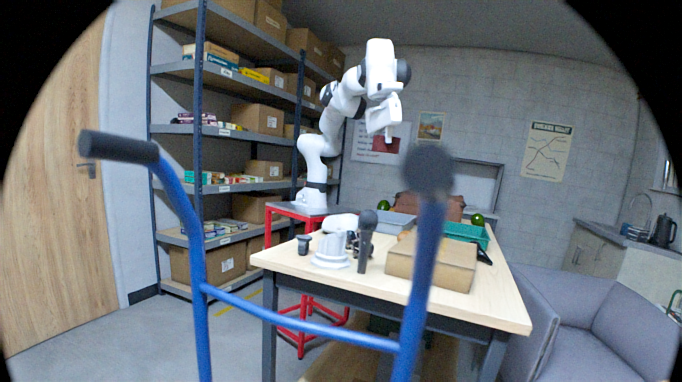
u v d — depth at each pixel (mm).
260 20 2050
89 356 1543
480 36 2740
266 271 861
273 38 2149
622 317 1252
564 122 2912
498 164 2889
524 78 2941
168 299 2282
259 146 3104
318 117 3830
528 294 1216
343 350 1543
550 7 1860
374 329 1725
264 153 3207
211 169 2579
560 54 2688
